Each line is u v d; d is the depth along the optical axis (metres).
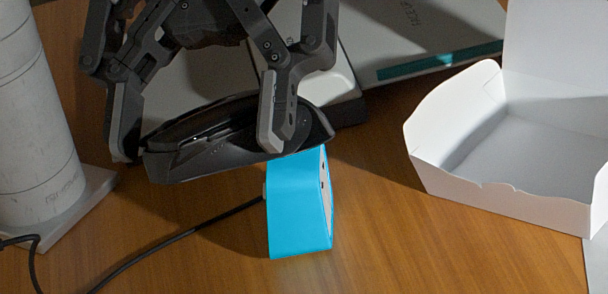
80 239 0.983
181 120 0.609
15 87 0.914
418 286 0.915
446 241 0.956
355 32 1.181
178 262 0.952
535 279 0.915
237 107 0.614
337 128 1.082
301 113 0.633
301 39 0.605
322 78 1.048
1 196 0.961
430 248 0.950
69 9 1.329
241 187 1.028
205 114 0.610
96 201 1.018
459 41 1.154
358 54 1.147
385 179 1.026
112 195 1.030
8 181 0.952
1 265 0.960
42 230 0.975
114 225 0.995
